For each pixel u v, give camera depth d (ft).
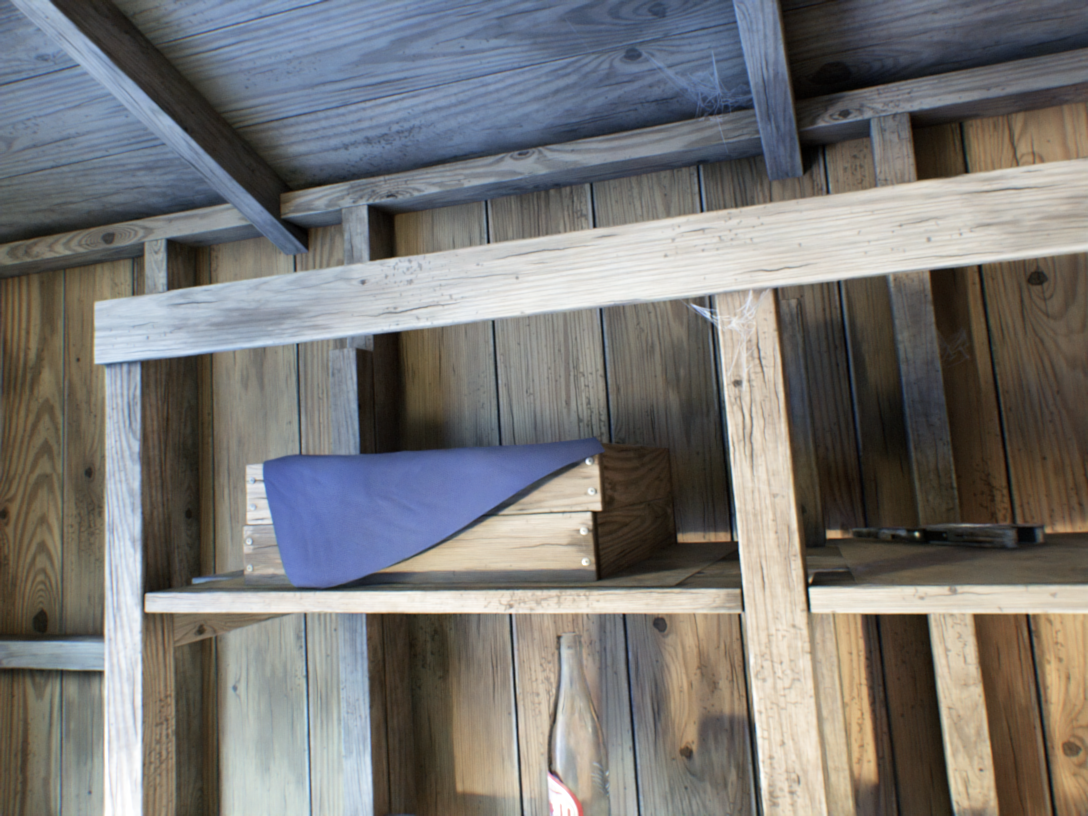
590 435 3.524
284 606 2.220
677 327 3.453
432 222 3.866
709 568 2.233
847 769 2.774
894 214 1.789
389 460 2.268
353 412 3.504
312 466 2.334
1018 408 3.027
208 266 4.250
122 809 2.311
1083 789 2.849
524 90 3.340
